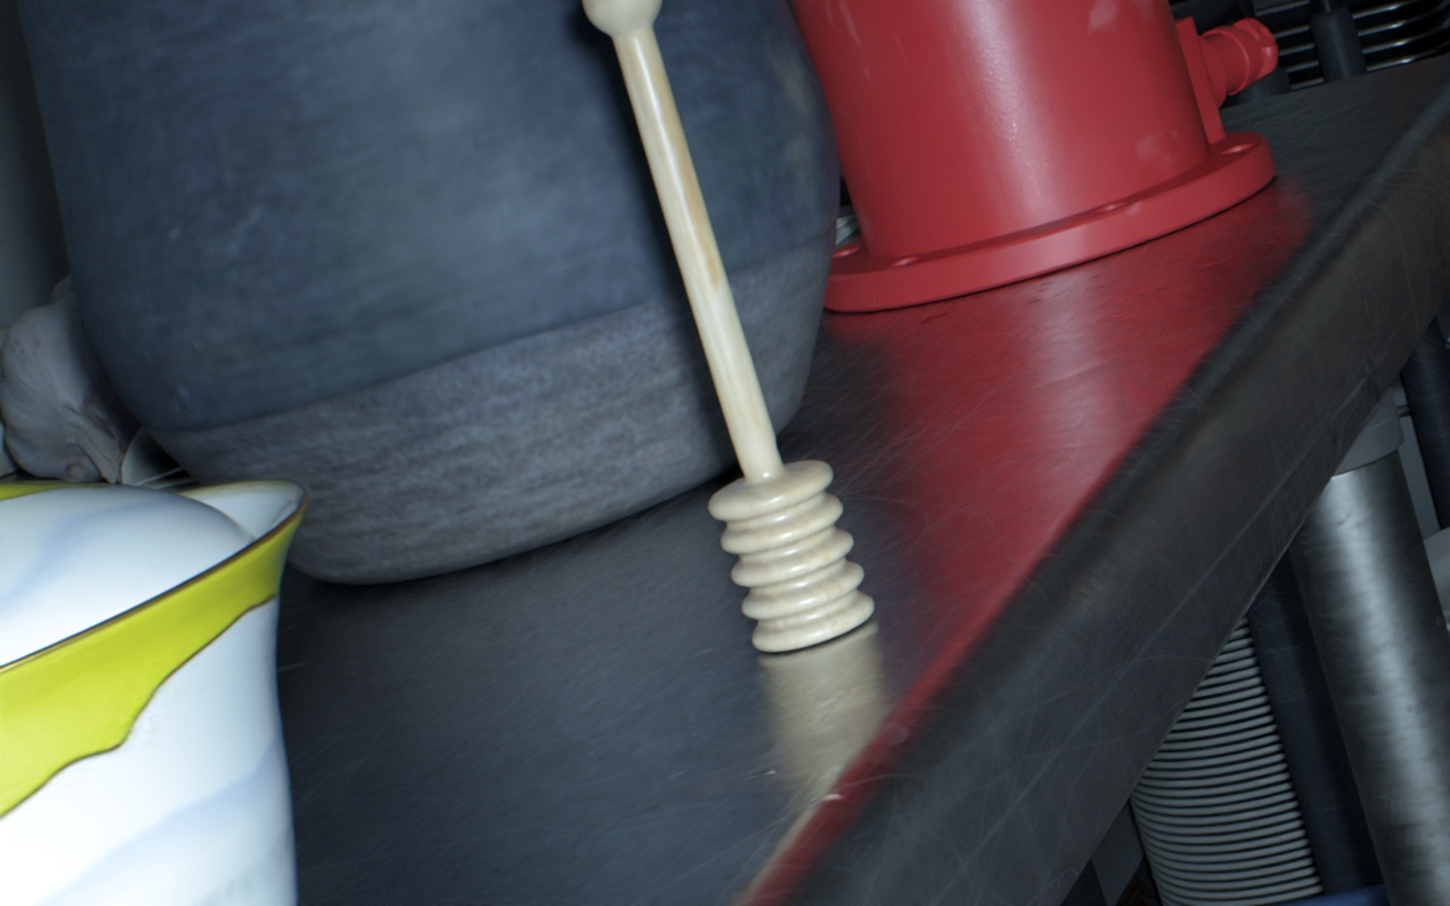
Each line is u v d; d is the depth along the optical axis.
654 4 0.491
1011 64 0.813
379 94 0.597
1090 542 0.543
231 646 0.356
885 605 0.526
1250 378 0.652
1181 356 0.661
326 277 0.601
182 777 0.351
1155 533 0.566
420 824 0.474
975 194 0.821
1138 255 0.802
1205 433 0.613
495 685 0.547
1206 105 0.884
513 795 0.475
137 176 0.609
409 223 0.601
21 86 1.440
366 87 0.597
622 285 0.620
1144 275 0.770
